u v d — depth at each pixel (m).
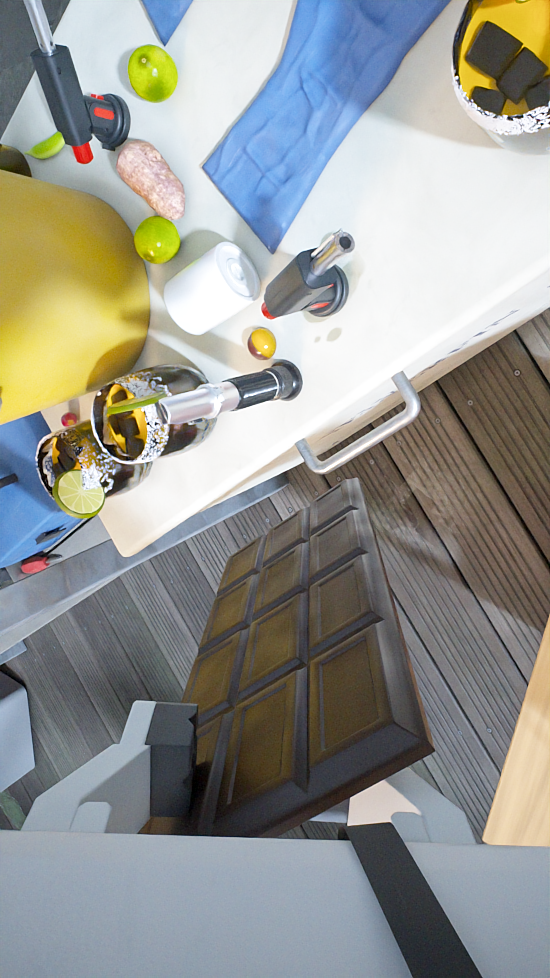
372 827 0.096
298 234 0.519
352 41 0.445
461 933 0.080
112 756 0.120
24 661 2.087
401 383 0.512
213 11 0.508
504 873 0.089
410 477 1.105
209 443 0.638
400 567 1.166
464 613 1.116
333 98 0.465
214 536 1.420
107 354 0.604
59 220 0.538
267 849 0.091
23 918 0.078
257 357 0.564
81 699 1.943
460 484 1.055
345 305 0.512
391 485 1.131
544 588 1.021
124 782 0.118
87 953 0.074
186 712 0.136
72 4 0.587
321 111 0.473
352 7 0.439
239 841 0.093
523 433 0.974
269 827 0.114
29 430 1.015
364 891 0.085
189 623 1.551
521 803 0.632
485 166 0.426
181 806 0.129
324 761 0.115
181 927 0.078
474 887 0.086
